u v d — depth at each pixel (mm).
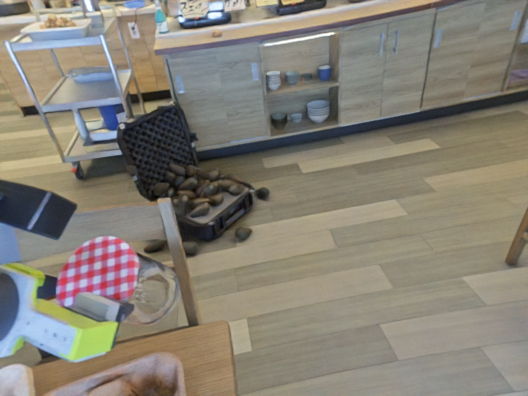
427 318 1566
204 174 2247
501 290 1651
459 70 2808
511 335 1488
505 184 2239
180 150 2376
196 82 2536
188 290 1060
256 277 1831
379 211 2151
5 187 306
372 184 2378
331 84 2702
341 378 1397
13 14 3586
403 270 1779
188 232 2094
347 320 1587
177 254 1011
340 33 2551
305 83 2774
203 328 726
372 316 1592
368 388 1363
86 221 971
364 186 2369
